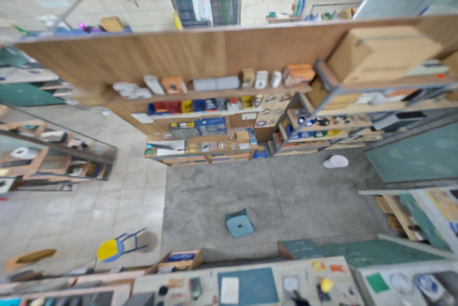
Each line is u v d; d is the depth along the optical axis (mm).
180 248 1993
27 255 1799
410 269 1239
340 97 1085
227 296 1218
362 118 1601
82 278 1545
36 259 1819
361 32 824
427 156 1815
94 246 2022
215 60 1010
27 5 2026
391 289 1180
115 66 990
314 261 1328
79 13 2157
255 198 2298
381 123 1815
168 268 1552
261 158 2637
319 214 2169
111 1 2059
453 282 1240
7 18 2143
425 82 948
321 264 1306
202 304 1205
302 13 2284
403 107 1251
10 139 1464
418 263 1289
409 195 1628
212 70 1088
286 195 2312
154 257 1949
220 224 2128
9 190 1737
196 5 1991
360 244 1822
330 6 2338
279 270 1303
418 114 1639
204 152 1852
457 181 1603
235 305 1197
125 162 2647
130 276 1546
